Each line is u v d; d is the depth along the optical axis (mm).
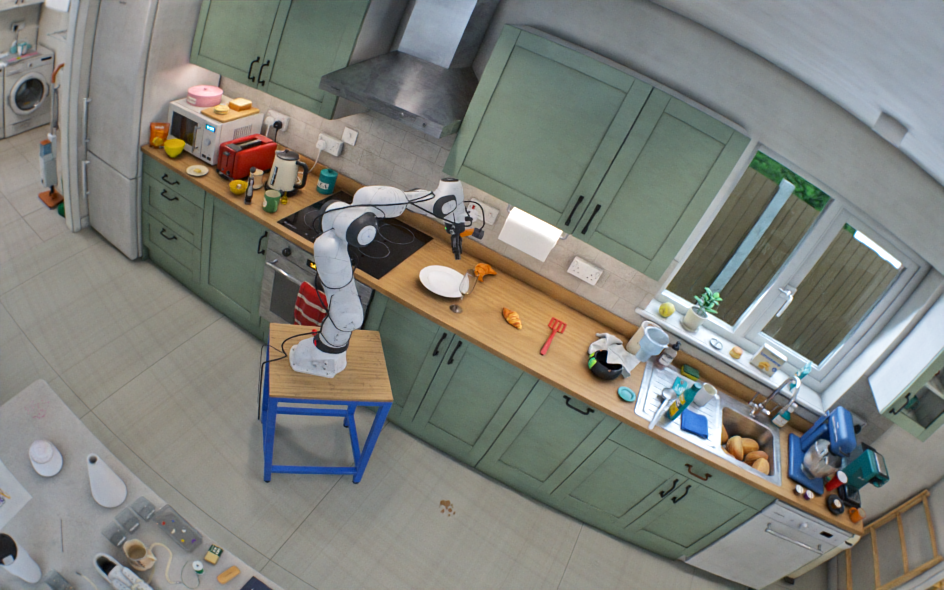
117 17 1952
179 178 2418
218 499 1979
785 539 2009
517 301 2472
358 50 2056
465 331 2165
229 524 1905
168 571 1062
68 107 2252
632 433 2117
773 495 1979
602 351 2284
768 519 2062
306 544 1984
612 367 2287
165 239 2724
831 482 2062
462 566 2165
